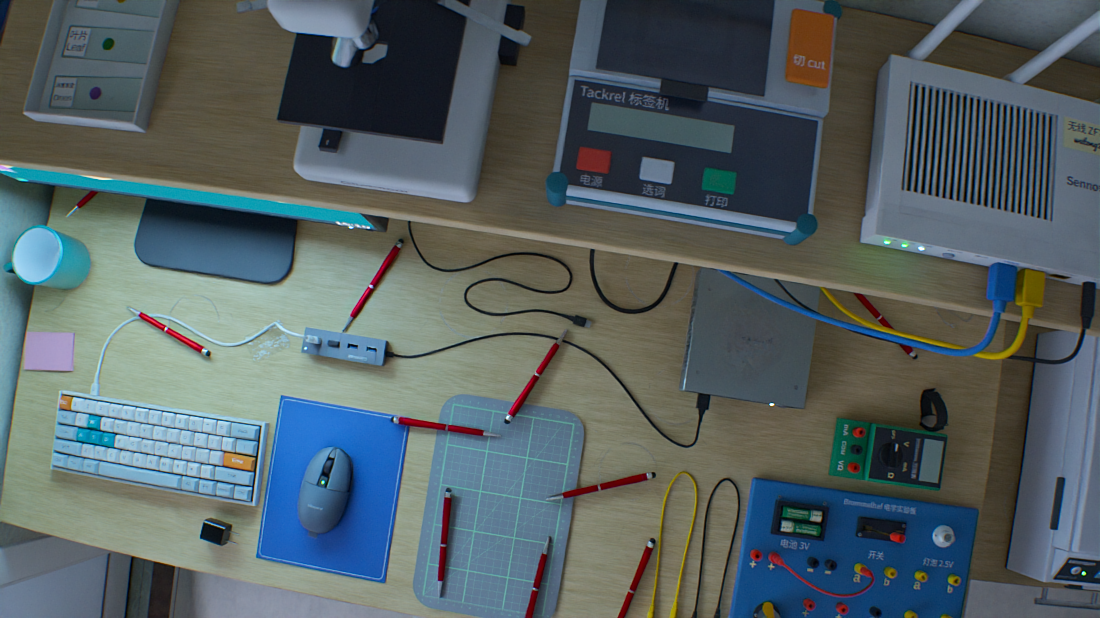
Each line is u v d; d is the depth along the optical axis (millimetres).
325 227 1124
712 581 1083
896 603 1062
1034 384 1198
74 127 594
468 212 585
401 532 1093
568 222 583
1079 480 1040
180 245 1111
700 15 555
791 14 534
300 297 1117
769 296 844
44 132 594
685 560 1086
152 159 591
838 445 1075
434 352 1106
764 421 1097
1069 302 575
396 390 1106
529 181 586
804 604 1056
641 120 547
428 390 1106
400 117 486
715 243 581
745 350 1054
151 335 1116
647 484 1094
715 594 1082
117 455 1079
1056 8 526
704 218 556
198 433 1083
